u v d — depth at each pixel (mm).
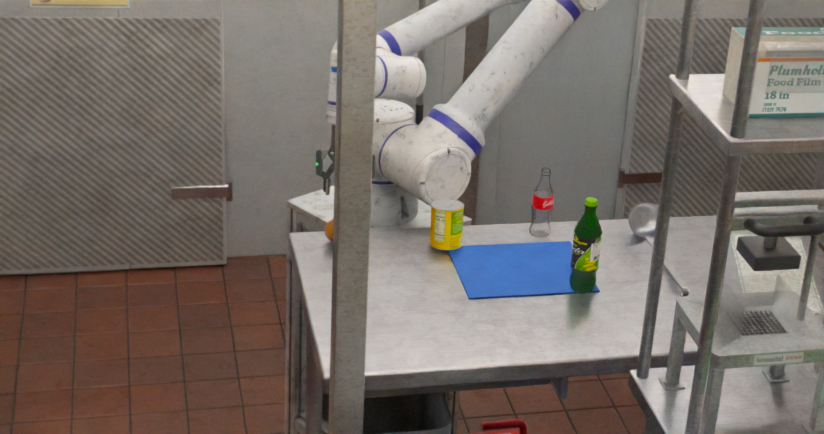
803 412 2958
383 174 3661
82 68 4711
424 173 3523
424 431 3254
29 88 4695
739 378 3055
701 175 5508
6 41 4611
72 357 4555
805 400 3000
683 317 2885
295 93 5022
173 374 4517
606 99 5348
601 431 4439
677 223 3709
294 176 5158
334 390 2816
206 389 4458
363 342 2784
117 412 4310
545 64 5221
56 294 4892
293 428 4127
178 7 4706
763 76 2554
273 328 4814
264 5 4857
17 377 4434
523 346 3095
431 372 2984
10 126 4733
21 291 4890
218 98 4874
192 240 5077
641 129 5351
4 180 4808
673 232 3659
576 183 5472
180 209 5014
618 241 3586
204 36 4768
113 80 4754
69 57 4684
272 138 5073
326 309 3163
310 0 4890
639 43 5215
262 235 5227
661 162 5436
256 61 4935
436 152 3532
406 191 3632
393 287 3277
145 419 4290
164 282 5027
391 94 3432
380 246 3451
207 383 4488
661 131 5377
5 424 4214
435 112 3600
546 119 5320
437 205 3439
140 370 4522
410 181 3556
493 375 3027
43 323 4720
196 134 4909
